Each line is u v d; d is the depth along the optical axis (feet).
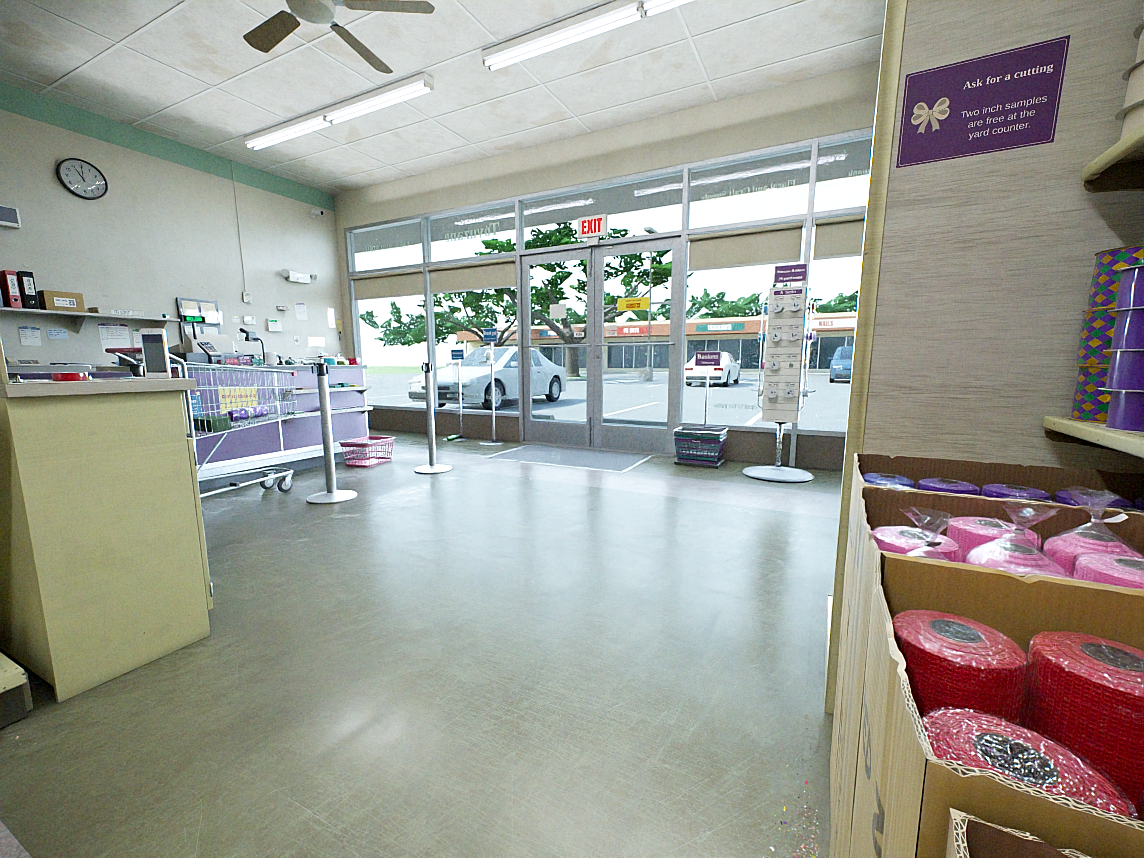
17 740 4.156
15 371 5.606
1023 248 3.387
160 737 4.157
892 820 0.986
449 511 10.260
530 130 15.817
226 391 12.267
